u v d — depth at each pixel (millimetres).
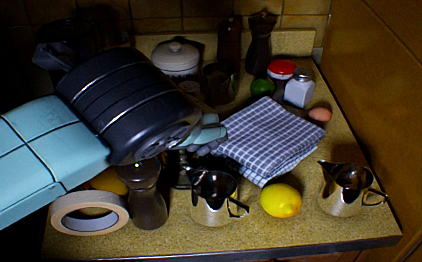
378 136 798
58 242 659
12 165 243
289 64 962
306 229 687
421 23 615
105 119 269
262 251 658
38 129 256
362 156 819
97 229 663
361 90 860
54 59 344
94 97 271
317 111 864
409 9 643
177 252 651
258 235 678
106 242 663
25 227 977
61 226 632
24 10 939
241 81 1008
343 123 895
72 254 643
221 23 906
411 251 708
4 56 941
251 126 788
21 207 253
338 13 939
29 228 1003
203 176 673
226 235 677
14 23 963
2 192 236
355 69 880
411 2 634
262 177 741
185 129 304
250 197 739
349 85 919
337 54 972
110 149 271
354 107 902
